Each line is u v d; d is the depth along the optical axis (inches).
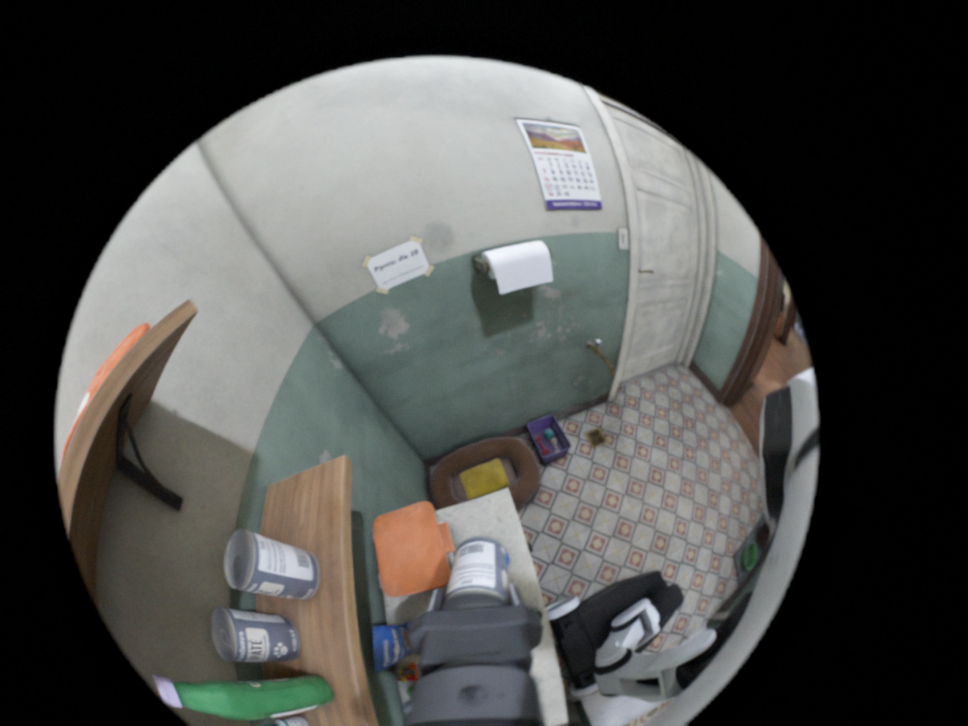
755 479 20.52
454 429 57.20
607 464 49.50
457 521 26.67
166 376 8.02
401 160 14.22
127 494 3.99
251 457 15.12
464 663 4.14
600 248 24.82
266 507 14.26
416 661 17.92
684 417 44.32
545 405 55.78
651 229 20.71
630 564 34.61
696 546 27.12
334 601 8.84
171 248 5.33
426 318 34.28
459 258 27.13
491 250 26.41
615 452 50.10
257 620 6.64
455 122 9.20
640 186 12.78
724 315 23.58
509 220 22.59
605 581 35.31
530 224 22.94
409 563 18.08
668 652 7.04
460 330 36.91
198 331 10.93
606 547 39.41
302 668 6.68
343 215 19.29
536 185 17.47
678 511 34.37
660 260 26.38
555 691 11.26
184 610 4.68
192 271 8.96
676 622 19.89
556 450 56.21
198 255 9.06
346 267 25.43
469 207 20.96
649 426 48.93
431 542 18.59
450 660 4.43
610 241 23.31
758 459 21.42
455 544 25.14
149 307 5.39
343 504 12.13
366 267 26.14
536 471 50.20
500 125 9.12
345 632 7.75
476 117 8.19
